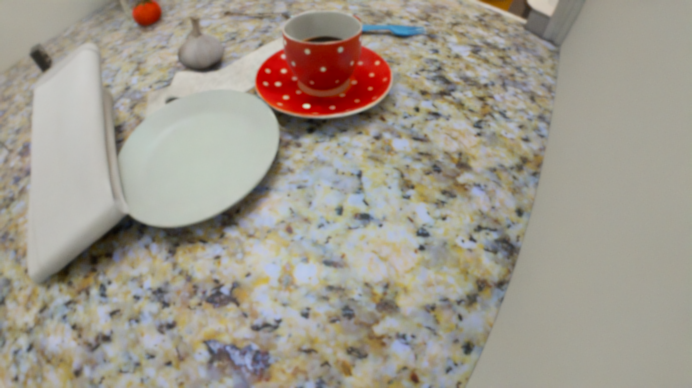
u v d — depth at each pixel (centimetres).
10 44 40.8
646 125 10.8
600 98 18.0
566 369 9.3
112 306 19.6
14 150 29.0
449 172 26.3
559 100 30.3
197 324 19.4
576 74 26.8
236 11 44.6
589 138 17.7
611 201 11.9
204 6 47.0
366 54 33.1
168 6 48.9
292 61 26.4
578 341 9.6
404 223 23.7
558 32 41.1
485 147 28.1
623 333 7.4
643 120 11.2
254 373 17.9
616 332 7.8
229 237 22.9
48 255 18.4
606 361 7.5
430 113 30.4
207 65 33.7
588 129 18.5
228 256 22.1
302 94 30.4
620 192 11.4
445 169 26.5
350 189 25.3
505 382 13.1
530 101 32.6
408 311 20.1
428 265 21.9
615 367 6.9
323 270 21.7
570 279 12.7
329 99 29.9
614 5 20.3
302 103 29.3
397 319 19.9
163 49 38.8
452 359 18.3
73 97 21.5
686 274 5.8
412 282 21.2
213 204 23.2
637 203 9.7
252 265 21.8
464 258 22.1
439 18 43.4
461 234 23.2
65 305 19.3
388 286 21.1
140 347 18.2
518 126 30.0
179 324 19.3
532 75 35.9
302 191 25.1
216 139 27.4
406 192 25.2
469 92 32.7
